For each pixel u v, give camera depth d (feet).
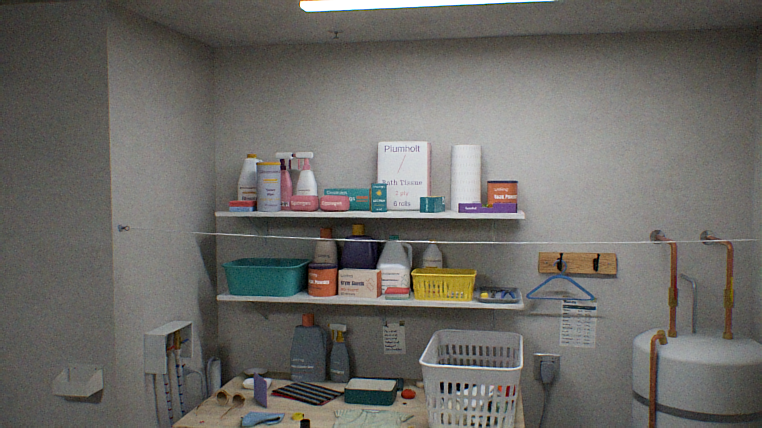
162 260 8.564
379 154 9.281
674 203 9.065
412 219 9.682
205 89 9.788
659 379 7.868
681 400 7.676
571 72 9.193
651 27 8.760
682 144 9.005
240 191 9.546
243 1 7.396
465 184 9.077
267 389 9.328
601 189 9.215
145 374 8.168
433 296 8.869
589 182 9.236
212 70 10.023
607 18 8.247
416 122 9.591
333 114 9.790
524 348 9.518
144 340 8.119
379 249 9.790
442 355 9.309
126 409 7.753
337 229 9.879
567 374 9.437
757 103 8.772
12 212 7.640
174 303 8.891
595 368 9.367
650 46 9.001
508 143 9.391
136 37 7.911
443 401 8.536
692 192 9.018
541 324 9.458
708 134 8.942
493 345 9.242
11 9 7.495
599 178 9.211
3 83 7.565
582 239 9.296
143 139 8.084
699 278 9.066
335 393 9.031
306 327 9.654
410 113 9.599
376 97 9.668
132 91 7.833
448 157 9.543
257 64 9.940
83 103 7.413
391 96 9.631
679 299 9.126
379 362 9.888
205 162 9.805
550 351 9.459
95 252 7.493
